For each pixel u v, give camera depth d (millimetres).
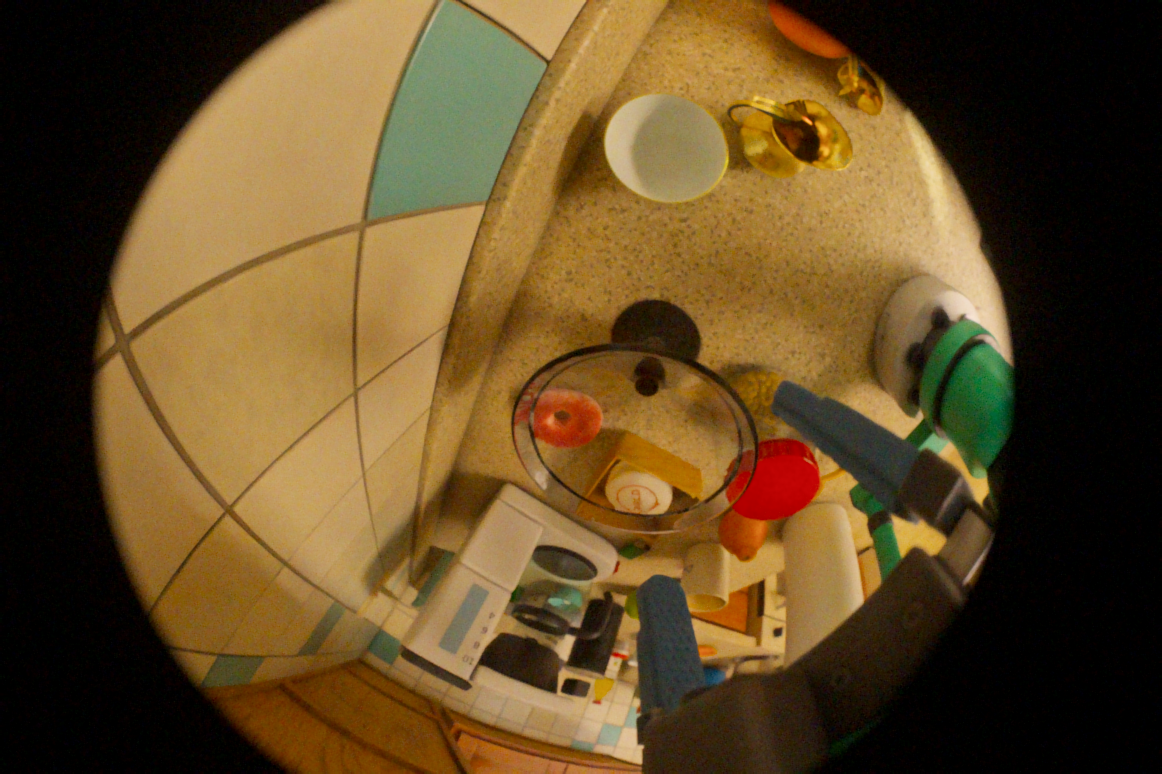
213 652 81
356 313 144
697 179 195
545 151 179
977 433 79
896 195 130
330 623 322
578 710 887
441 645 312
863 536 1344
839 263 198
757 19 88
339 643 413
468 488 600
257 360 93
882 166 123
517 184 183
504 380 413
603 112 203
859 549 1409
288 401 123
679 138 190
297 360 117
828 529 302
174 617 52
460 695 805
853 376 244
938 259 132
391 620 911
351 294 131
